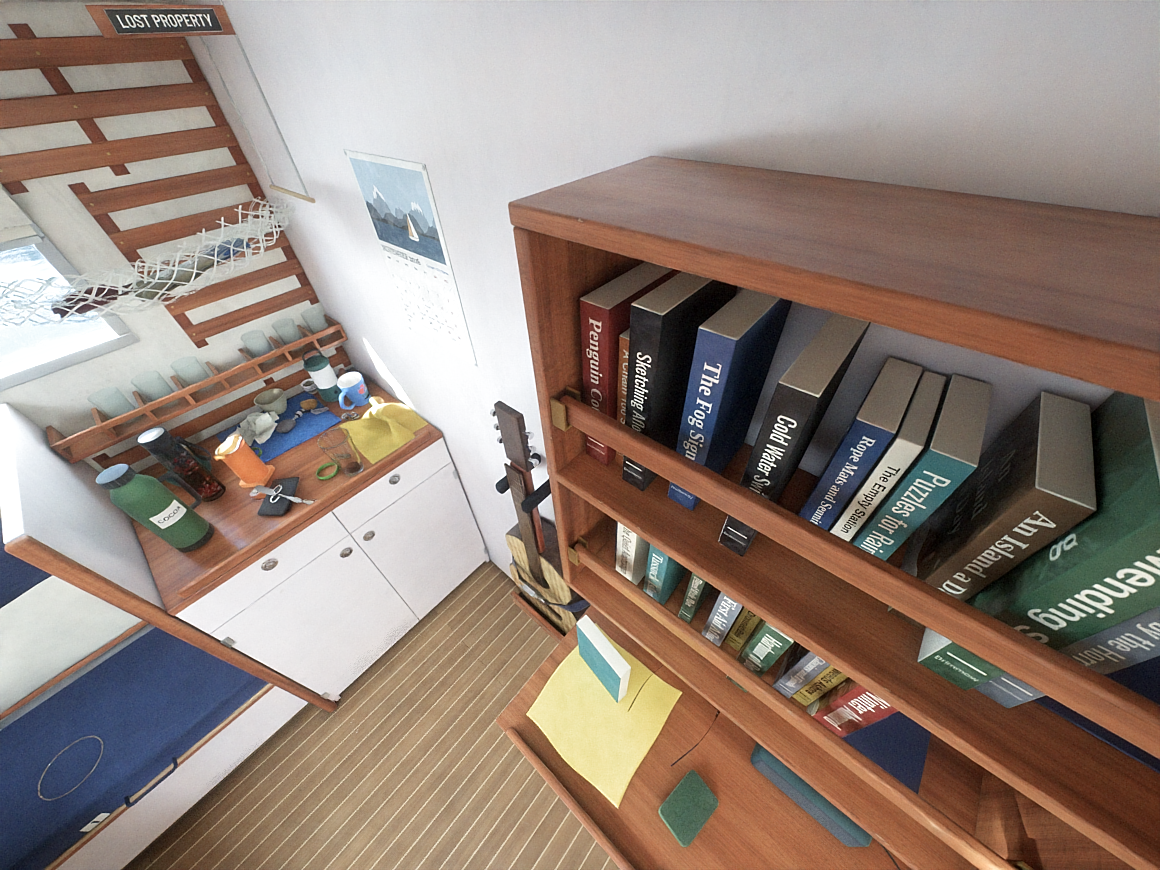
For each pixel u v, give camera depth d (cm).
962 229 24.2
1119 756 30.7
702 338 34.0
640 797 76.0
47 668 126.8
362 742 156.9
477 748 154.3
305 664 142.9
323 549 127.8
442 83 56.6
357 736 158.4
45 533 82.0
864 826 51.2
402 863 132.9
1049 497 25.4
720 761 79.4
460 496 167.7
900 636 37.5
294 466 134.3
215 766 139.9
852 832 65.8
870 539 37.2
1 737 122.8
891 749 56.1
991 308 17.4
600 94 43.2
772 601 40.3
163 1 98.2
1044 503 25.7
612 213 28.9
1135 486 22.6
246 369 142.2
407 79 60.6
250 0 76.0
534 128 50.9
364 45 62.6
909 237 23.6
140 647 140.8
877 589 30.4
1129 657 25.0
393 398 158.6
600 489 51.2
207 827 140.7
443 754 153.4
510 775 148.2
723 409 38.3
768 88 33.9
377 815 141.6
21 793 113.0
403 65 59.6
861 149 32.2
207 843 137.8
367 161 79.8
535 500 91.4
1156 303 17.2
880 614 39.0
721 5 32.9
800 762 55.8
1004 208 26.7
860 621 38.6
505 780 147.2
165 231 116.1
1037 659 25.2
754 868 68.8
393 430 140.5
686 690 88.3
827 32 29.8
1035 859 41.2
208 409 143.1
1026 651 25.5
